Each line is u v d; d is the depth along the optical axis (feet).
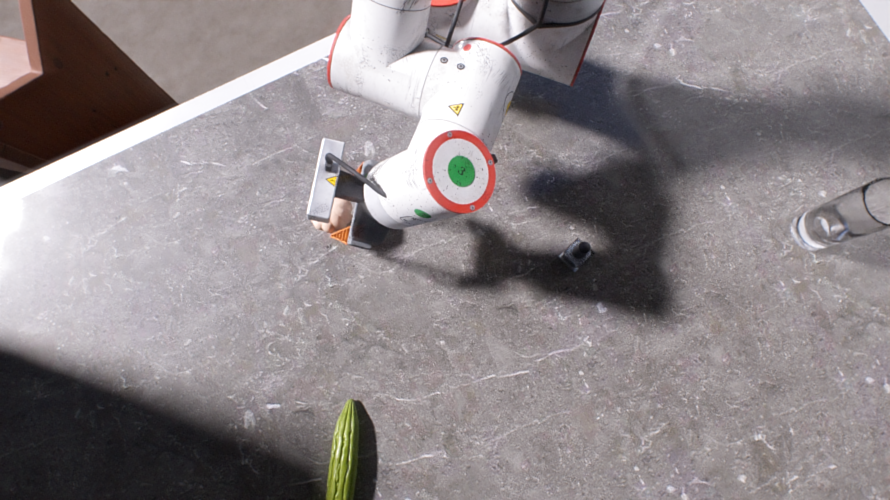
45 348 2.820
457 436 2.704
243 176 2.970
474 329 2.797
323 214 2.162
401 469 2.681
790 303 2.792
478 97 1.946
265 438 2.719
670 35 3.075
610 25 3.093
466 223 2.899
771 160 2.931
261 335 2.812
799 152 2.937
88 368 2.797
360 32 1.943
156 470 2.701
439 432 2.709
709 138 2.960
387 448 2.700
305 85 3.060
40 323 2.844
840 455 2.655
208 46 6.371
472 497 2.651
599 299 2.813
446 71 1.971
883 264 2.819
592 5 2.219
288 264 2.877
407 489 2.663
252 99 3.051
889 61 3.022
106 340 2.822
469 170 1.876
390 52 1.956
